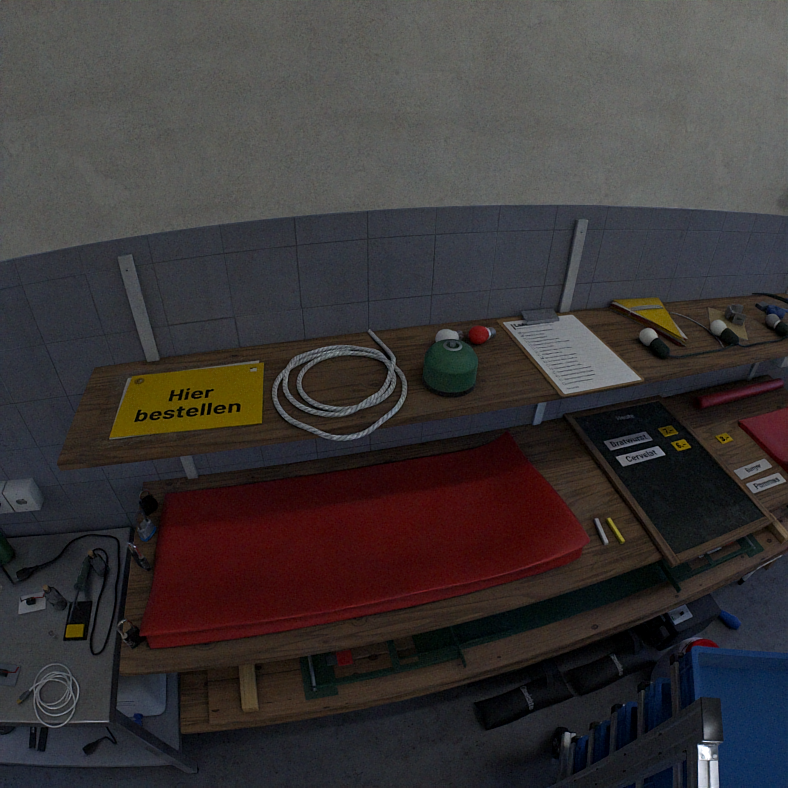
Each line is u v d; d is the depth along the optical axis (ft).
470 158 3.160
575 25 2.707
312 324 3.629
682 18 2.751
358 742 5.055
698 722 2.025
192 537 3.650
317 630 3.091
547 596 3.298
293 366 3.346
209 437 2.785
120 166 2.651
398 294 3.648
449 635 4.264
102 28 2.149
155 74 2.394
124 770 4.478
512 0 2.553
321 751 4.947
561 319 3.946
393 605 3.200
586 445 4.528
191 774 4.570
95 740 4.166
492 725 5.045
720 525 3.655
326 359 3.457
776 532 4.887
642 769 2.400
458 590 3.289
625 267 3.980
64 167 2.548
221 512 3.882
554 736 4.925
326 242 3.274
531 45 2.754
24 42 2.046
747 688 2.526
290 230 3.163
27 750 3.889
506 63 2.803
